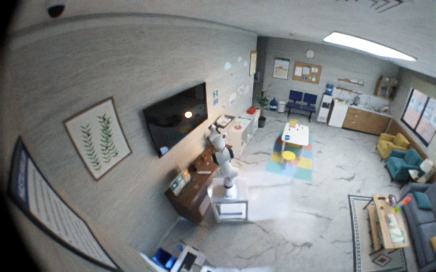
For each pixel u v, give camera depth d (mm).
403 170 2312
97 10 382
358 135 4451
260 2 821
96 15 419
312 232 1775
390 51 1408
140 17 750
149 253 1026
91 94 565
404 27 543
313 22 1257
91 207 512
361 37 1349
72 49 346
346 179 2766
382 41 1173
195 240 1487
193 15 1218
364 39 1347
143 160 1117
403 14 403
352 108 4327
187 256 1171
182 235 1499
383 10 463
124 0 429
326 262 1326
